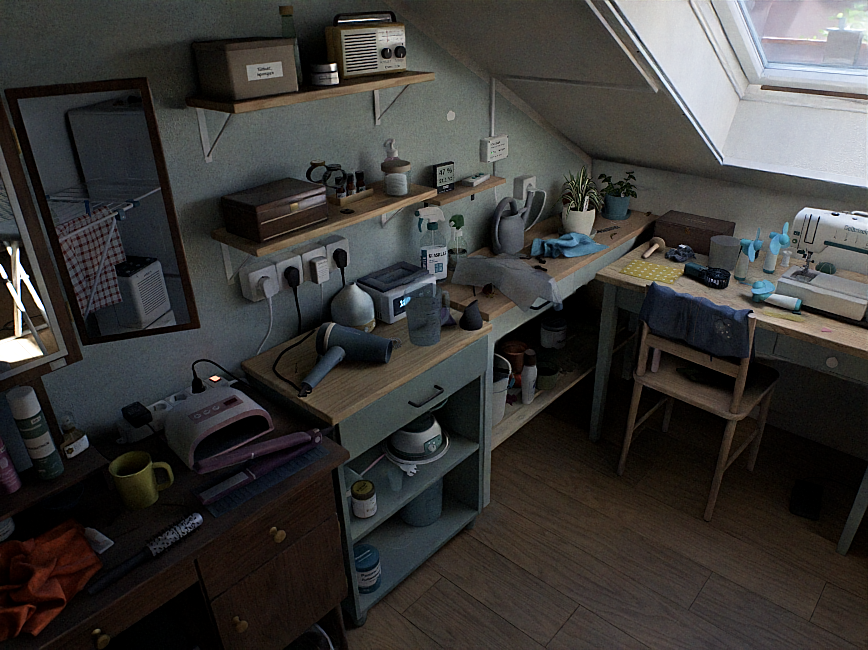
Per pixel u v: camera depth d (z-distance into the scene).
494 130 2.219
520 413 2.363
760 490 2.329
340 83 1.489
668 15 1.656
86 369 1.398
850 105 2.014
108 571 1.084
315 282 1.735
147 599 1.138
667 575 2.005
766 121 2.185
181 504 1.269
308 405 1.505
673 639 1.804
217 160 1.482
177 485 1.319
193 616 1.399
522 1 1.507
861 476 2.374
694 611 1.884
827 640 1.776
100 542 1.158
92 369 1.409
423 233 2.107
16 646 0.986
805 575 1.982
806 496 2.233
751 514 2.224
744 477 2.394
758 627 1.825
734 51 2.031
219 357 1.655
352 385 1.569
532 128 2.386
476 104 2.106
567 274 2.181
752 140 2.207
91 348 1.393
